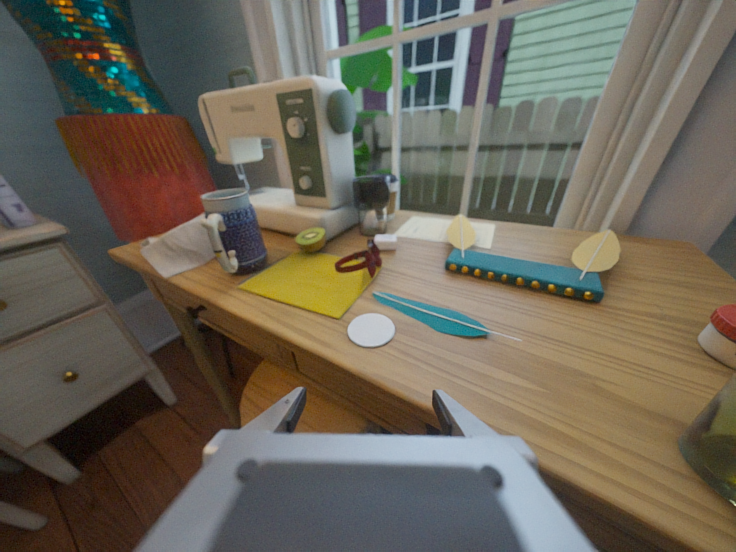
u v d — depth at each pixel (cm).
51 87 91.3
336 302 35.3
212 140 62.3
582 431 19.8
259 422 11.8
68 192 99.0
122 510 77.1
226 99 53.8
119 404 106.9
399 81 69.5
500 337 28.4
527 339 27.9
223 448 8.1
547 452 18.6
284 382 57.4
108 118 68.6
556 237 50.5
